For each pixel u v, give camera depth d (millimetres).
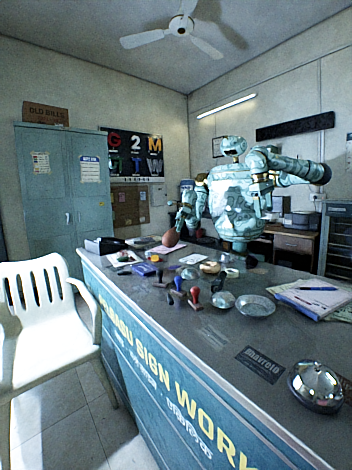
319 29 1867
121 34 1997
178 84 3149
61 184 1955
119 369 973
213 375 361
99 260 1036
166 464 677
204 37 2100
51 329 1075
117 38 2051
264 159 671
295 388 290
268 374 344
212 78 2987
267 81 2389
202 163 3479
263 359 379
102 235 2289
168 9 1718
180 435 544
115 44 2143
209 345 429
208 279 776
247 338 443
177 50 2311
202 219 3658
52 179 1896
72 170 2014
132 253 1126
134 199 3046
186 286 726
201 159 3484
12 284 1050
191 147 3635
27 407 990
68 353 897
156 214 3354
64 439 848
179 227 982
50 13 1658
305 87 2072
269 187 727
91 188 2159
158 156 3236
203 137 3377
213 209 1274
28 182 1763
